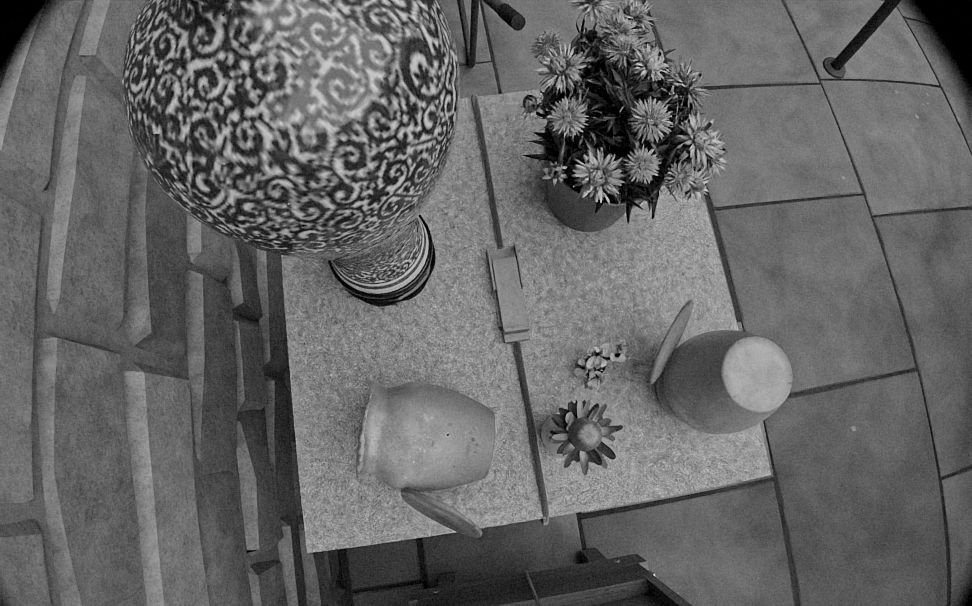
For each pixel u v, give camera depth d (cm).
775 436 135.3
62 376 45.5
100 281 53.0
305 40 18.6
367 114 20.4
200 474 71.6
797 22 164.3
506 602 85.9
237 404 86.9
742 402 39.1
